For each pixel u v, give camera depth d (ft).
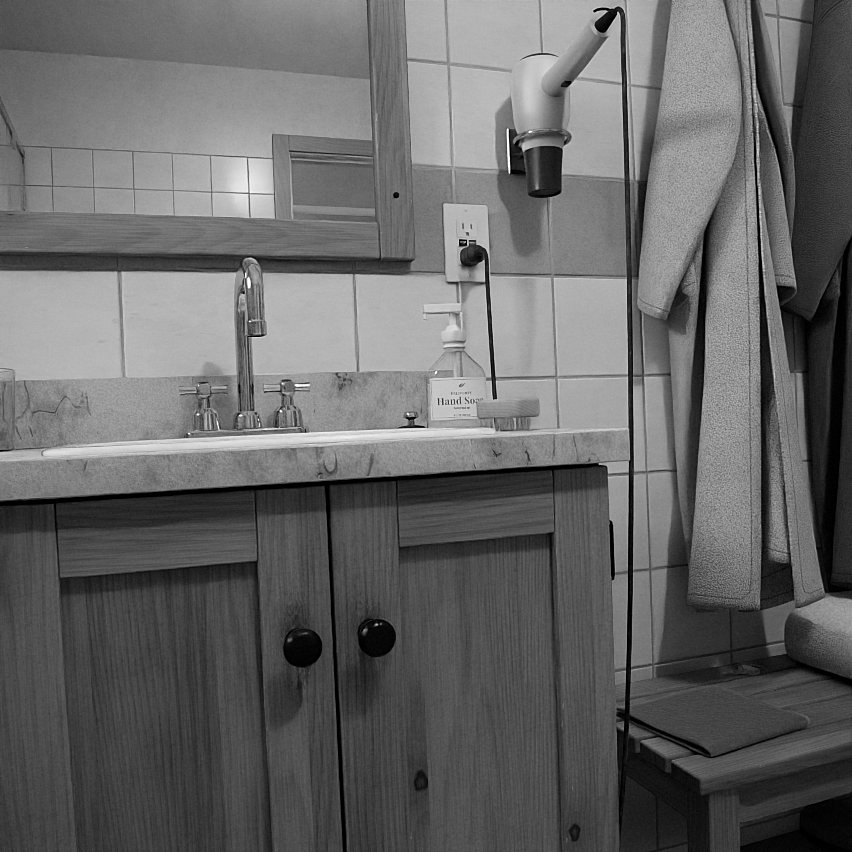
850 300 4.228
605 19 3.200
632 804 4.207
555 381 4.054
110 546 2.012
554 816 2.453
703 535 3.842
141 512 2.037
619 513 4.172
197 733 2.109
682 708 3.636
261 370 3.575
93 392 3.292
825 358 4.347
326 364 3.670
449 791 2.341
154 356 3.428
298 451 2.117
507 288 3.963
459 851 2.351
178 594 2.094
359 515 2.221
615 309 4.162
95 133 3.314
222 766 2.130
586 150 4.106
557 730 2.455
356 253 3.641
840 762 3.320
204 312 3.494
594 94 4.121
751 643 4.455
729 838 3.084
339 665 2.204
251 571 2.155
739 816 3.101
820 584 3.873
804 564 3.807
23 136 3.223
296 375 3.566
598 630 2.467
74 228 3.255
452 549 2.342
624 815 4.191
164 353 3.441
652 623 4.245
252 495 2.127
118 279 3.383
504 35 3.956
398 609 2.258
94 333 3.348
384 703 2.245
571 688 2.437
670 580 4.277
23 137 3.223
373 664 2.235
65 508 1.978
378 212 3.683
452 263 3.848
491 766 2.384
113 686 2.041
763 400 3.886
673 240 3.848
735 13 3.829
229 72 3.491
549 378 4.043
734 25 3.839
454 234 3.851
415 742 2.306
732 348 3.834
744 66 3.792
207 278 3.497
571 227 4.077
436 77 3.839
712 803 3.056
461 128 3.883
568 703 2.434
